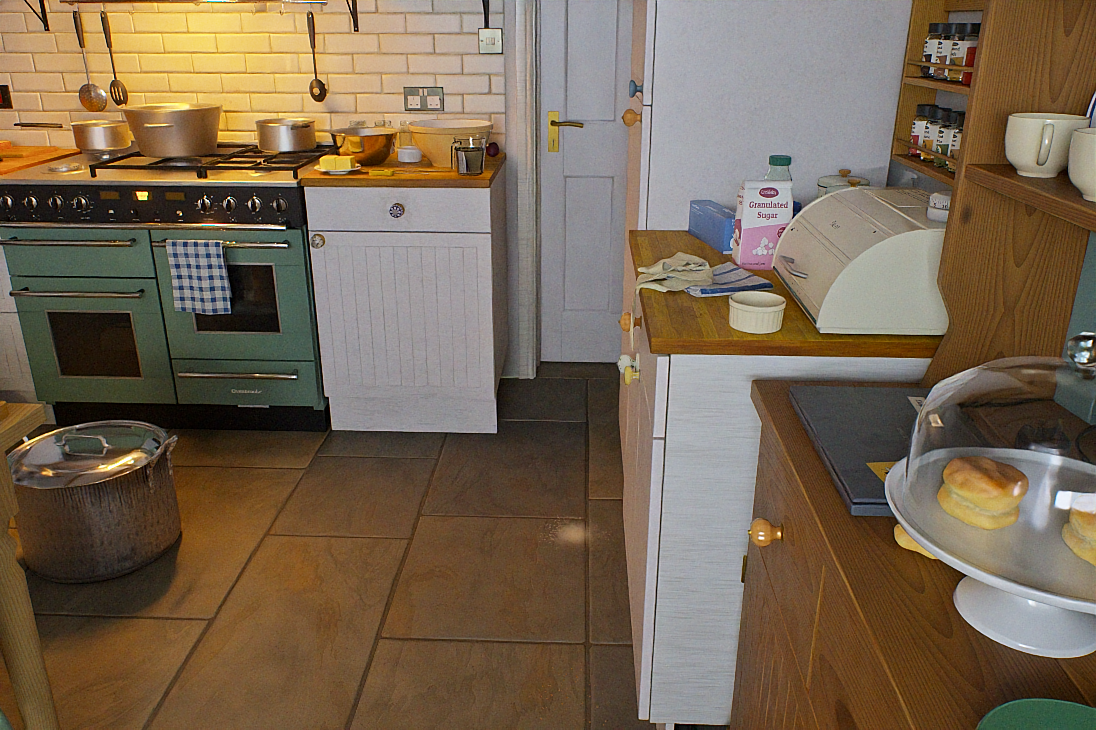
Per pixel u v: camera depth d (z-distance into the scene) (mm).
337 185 2753
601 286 3644
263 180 2755
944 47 1622
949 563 710
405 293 2894
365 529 2537
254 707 1878
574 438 3092
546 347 3739
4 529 1484
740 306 1370
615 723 1837
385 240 2831
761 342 1355
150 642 2074
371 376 3008
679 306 1510
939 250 1306
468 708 1876
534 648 2056
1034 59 1121
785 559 1159
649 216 2054
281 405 3025
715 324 1420
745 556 1427
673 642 1568
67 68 3243
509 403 3374
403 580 2305
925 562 883
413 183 2740
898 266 1318
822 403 1190
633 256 1863
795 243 1581
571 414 3281
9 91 3281
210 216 2792
